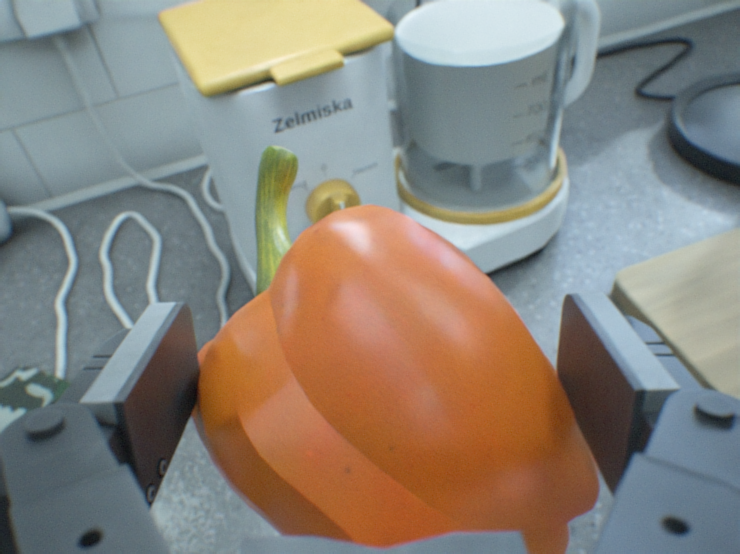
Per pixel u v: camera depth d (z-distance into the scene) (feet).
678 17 2.605
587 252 1.722
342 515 0.356
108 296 1.775
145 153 2.161
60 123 1.999
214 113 1.198
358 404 0.360
